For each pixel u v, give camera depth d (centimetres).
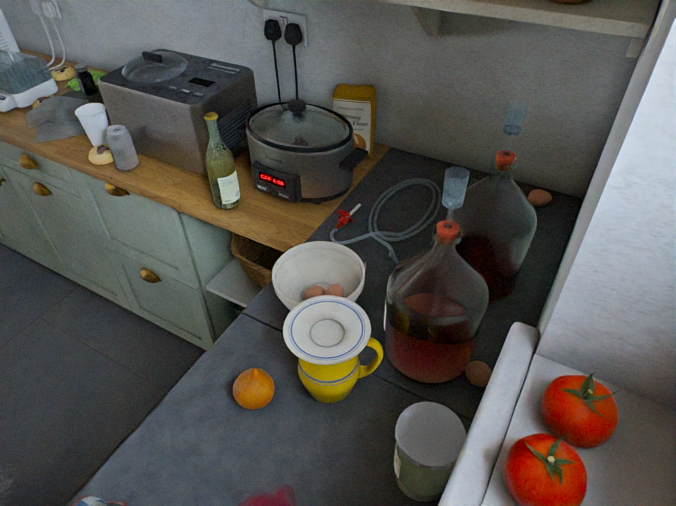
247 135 131.6
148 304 202.1
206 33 164.8
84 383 201.1
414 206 132.1
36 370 206.5
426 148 148.2
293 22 144.6
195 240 159.3
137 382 200.6
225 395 93.1
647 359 48.7
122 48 190.5
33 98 181.1
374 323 104.2
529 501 41.5
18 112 178.8
